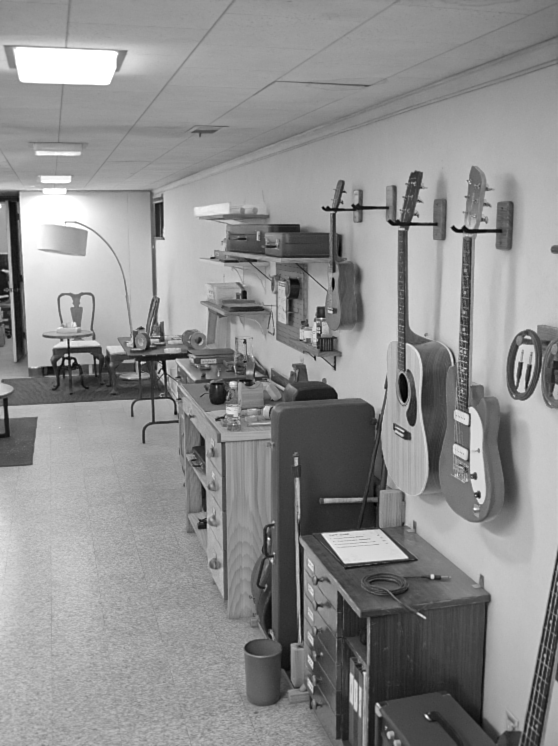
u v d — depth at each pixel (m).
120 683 3.268
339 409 3.160
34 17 1.795
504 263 2.351
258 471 3.732
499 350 2.401
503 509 2.420
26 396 8.873
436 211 2.707
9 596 4.045
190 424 4.795
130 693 3.196
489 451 2.282
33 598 4.025
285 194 4.499
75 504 5.408
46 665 3.401
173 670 3.366
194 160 5.657
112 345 10.245
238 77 2.541
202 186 6.915
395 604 2.442
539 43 2.055
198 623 3.772
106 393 9.025
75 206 9.870
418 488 2.706
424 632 2.481
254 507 3.755
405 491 2.817
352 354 3.600
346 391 3.697
